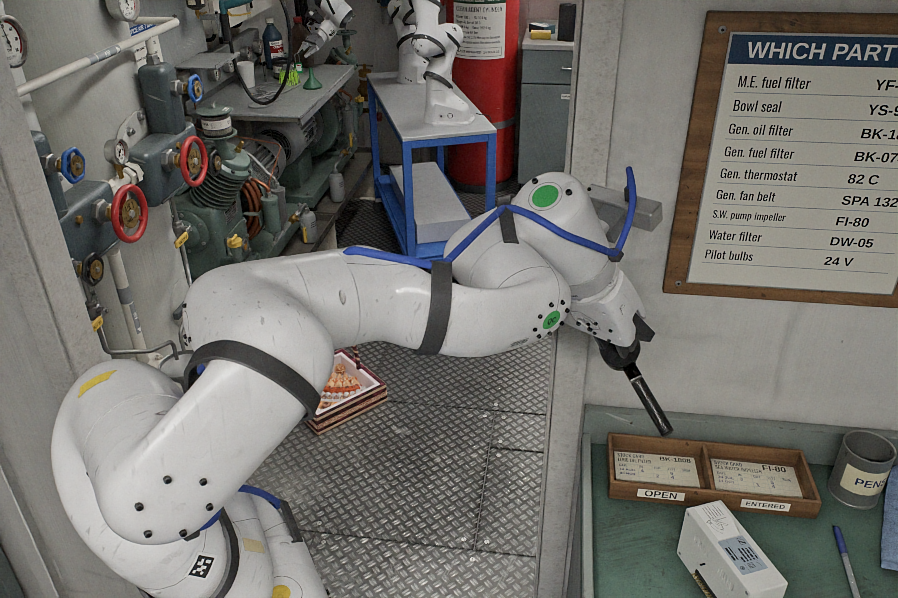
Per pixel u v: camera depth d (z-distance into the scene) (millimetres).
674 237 1057
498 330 636
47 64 1814
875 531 1097
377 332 623
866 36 885
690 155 993
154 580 590
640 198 806
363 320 603
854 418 1189
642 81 968
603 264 754
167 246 2243
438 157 4172
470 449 2577
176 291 2306
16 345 1385
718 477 1185
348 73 3476
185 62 2613
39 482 1585
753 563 940
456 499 2381
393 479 2459
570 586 1380
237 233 2831
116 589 1749
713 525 993
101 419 524
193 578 605
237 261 2677
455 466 2508
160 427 482
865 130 941
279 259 590
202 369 599
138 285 2184
